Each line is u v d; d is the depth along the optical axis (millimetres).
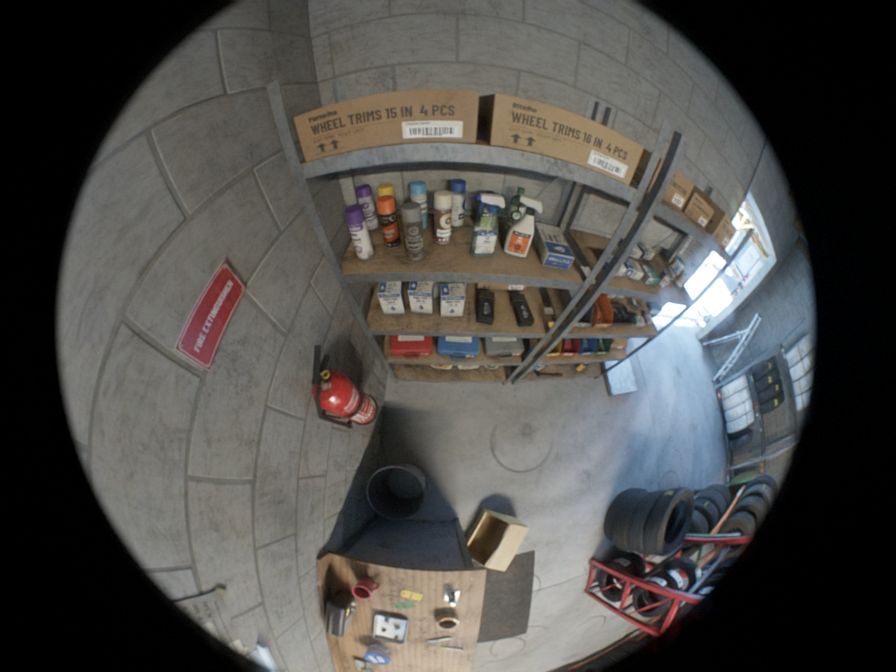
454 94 266
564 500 1219
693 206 345
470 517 1231
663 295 690
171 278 174
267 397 461
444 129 338
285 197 472
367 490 985
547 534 1064
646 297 718
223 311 315
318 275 740
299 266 612
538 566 887
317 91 395
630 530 655
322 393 636
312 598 264
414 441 1586
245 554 172
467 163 722
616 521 850
